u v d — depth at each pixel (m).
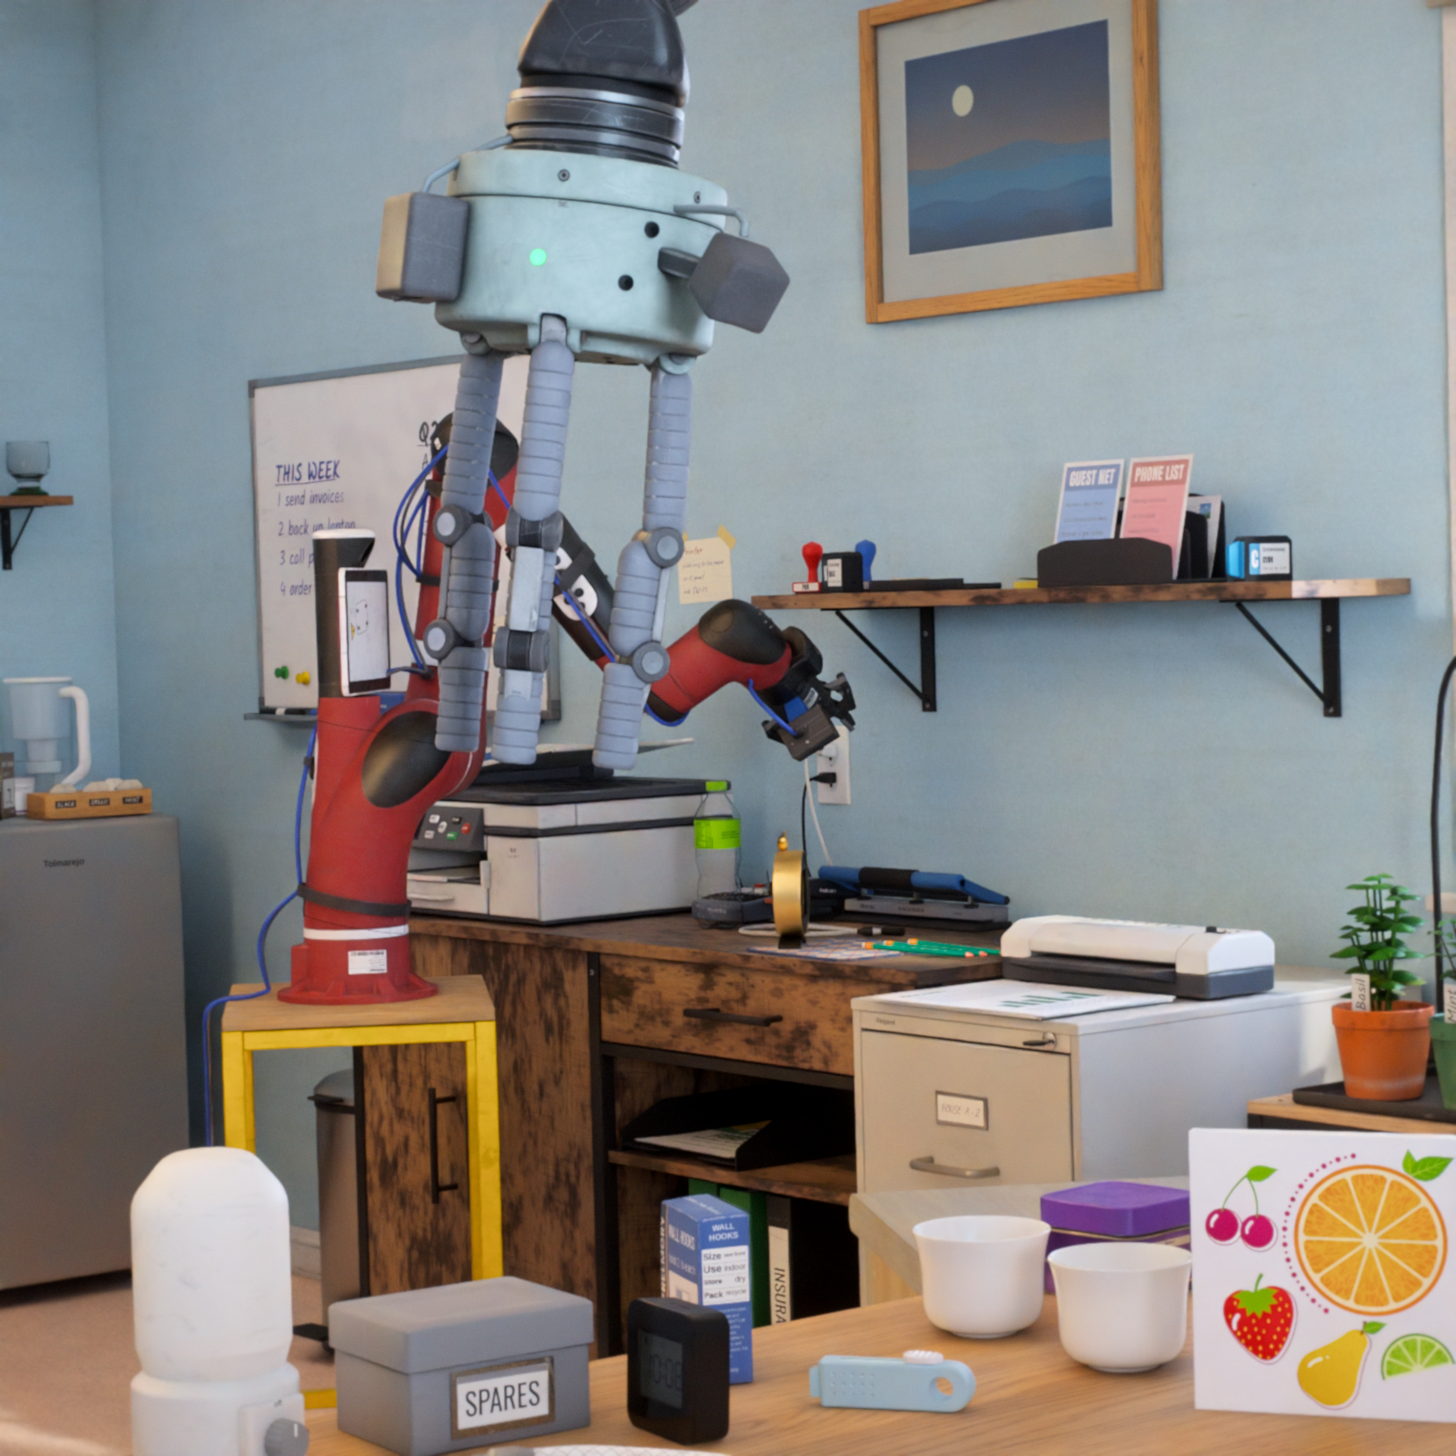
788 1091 4.894
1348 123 4.206
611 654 4.481
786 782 5.096
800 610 5.053
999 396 4.705
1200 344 4.412
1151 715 4.509
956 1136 3.949
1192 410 4.428
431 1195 4.977
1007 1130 3.882
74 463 6.592
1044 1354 2.029
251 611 6.256
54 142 6.558
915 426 4.840
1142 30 4.434
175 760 6.494
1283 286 4.299
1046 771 4.666
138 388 6.539
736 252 1.157
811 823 5.056
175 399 6.433
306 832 6.144
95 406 6.619
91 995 6.041
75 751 6.601
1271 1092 3.986
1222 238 4.375
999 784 4.739
